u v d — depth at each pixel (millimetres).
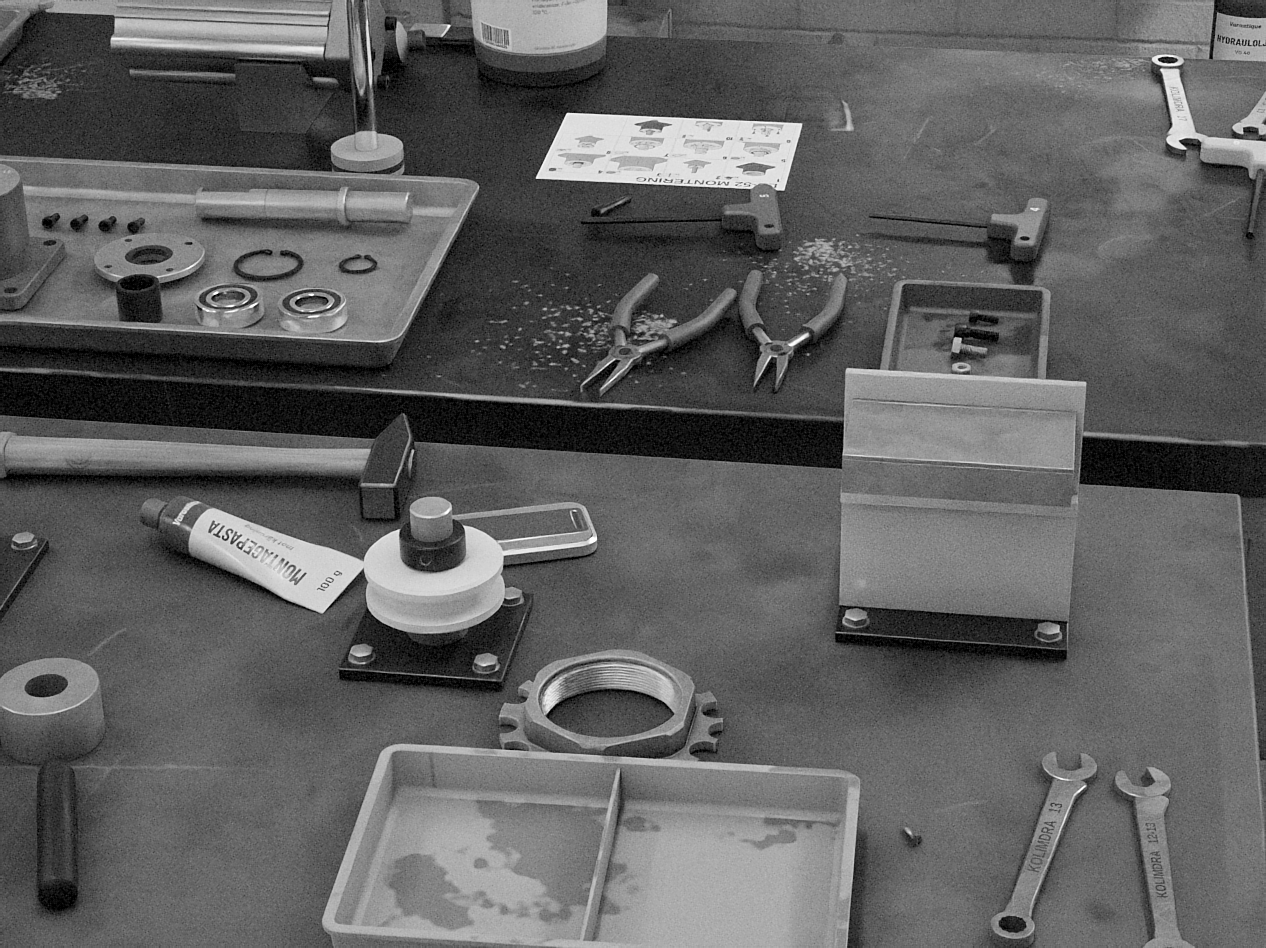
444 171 2308
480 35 2480
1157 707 1588
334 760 1555
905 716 1584
